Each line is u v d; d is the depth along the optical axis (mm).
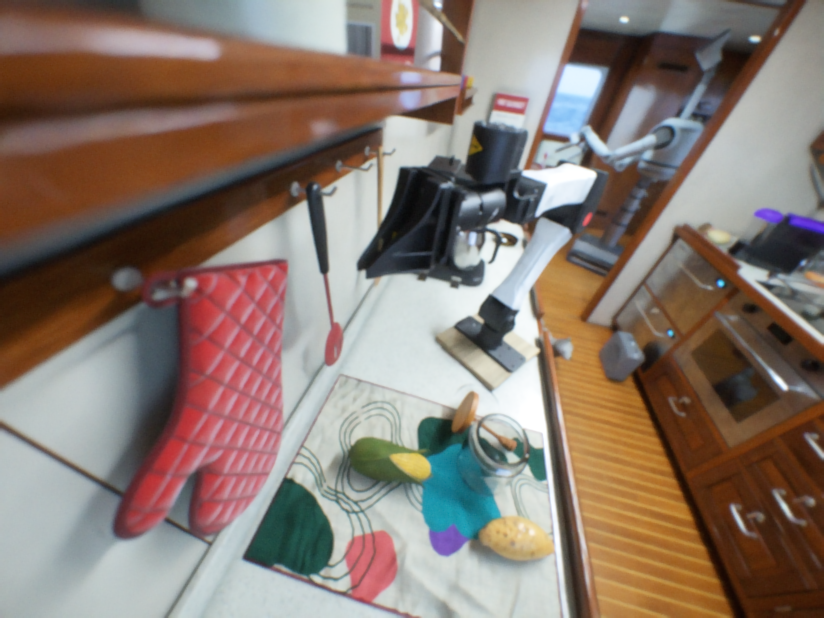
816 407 955
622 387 1865
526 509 478
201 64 67
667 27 2584
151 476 197
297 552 403
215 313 212
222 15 125
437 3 424
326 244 372
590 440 1552
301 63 101
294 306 424
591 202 526
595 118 3650
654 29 2727
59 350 157
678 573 1142
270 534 415
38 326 146
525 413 620
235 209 255
